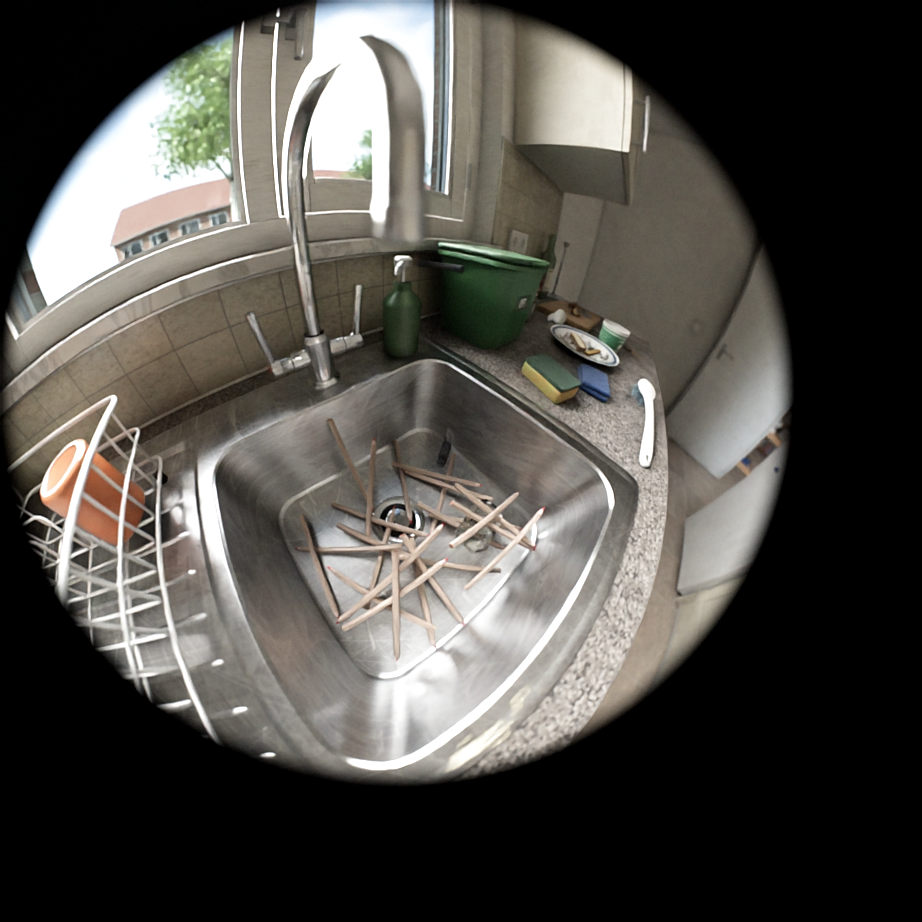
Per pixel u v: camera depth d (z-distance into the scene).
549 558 0.199
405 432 0.466
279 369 0.265
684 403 0.999
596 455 0.220
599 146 0.202
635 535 0.130
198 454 0.214
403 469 0.405
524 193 0.492
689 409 0.960
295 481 0.333
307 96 0.071
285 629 0.122
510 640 0.111
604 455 0.216
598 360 0.388
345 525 0.318
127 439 0.209
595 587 0.105
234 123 0.146
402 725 0.055
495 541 0.286
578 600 0.102
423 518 0.329
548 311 0.635
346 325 0.423
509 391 0.320
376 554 0.283
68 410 0.117
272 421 0.266
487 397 0.331
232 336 0.292
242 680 0.055
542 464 0.277
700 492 0.692
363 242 0.323
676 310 0.943
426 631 0.192
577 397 0.314
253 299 0.285
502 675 0.073
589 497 0.209
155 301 0.173
